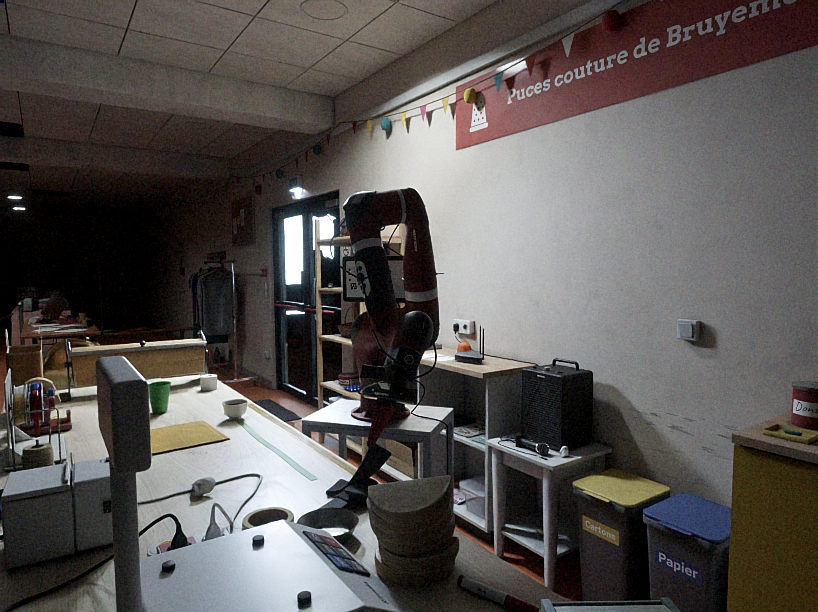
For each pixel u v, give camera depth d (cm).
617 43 237.6
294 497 121.1
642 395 236.2
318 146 483.5
